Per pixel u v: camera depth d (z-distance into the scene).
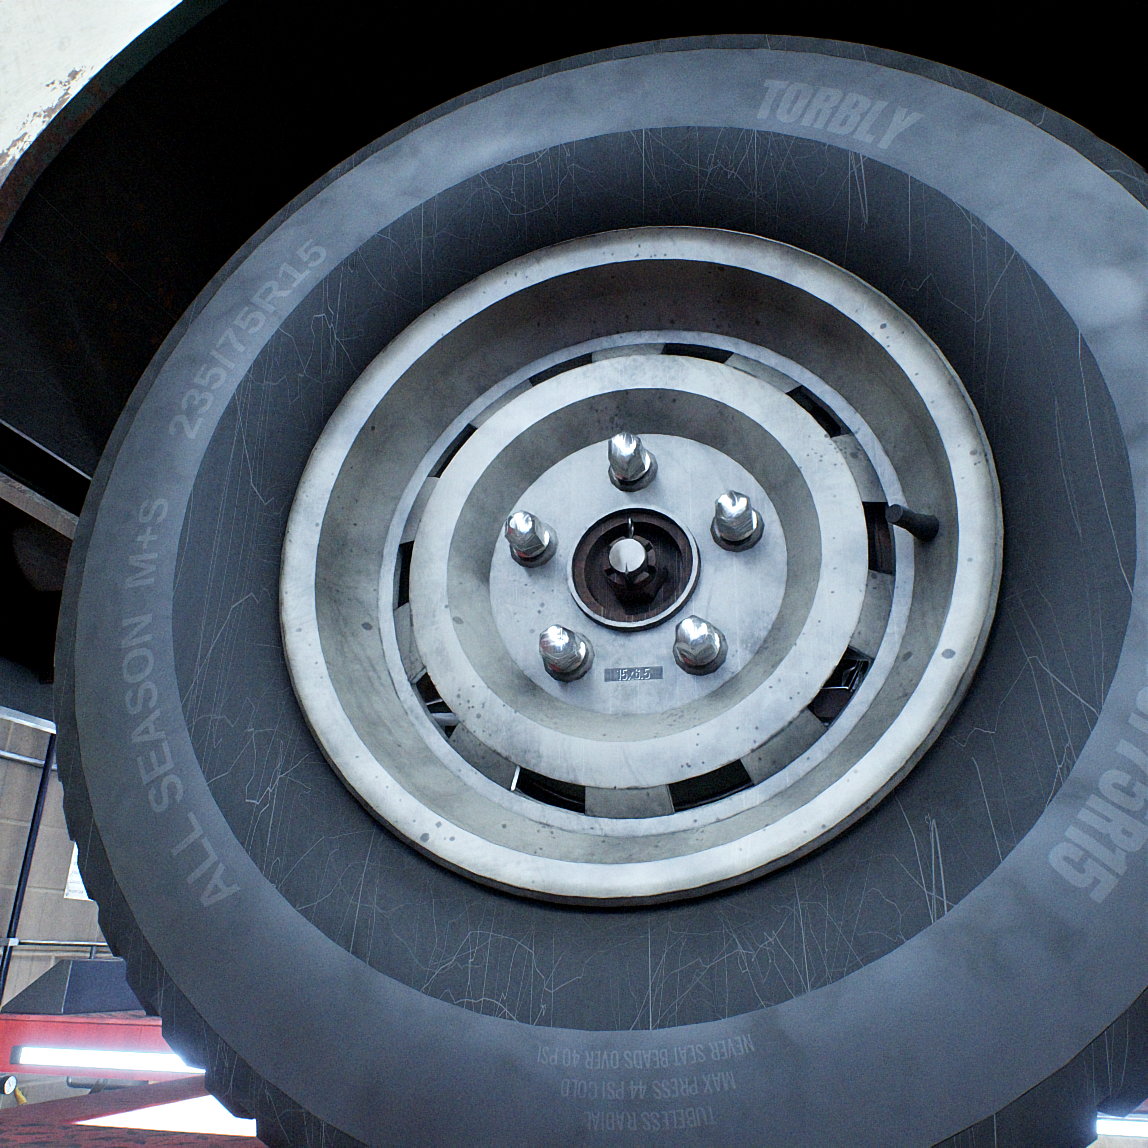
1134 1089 0.395
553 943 0.472
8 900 3.244
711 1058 0.422
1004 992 0.405
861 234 0.575
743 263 0.607
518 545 0.620
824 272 0.585
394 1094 0.449
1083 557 0.468
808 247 0.596
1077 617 0.459
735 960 0.442
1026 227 0.530
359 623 0.627
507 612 0.631
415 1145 0.442
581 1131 0.425
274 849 0.512
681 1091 0.420
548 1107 0.431
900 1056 0.406
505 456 0.651
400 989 0.466
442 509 0.642
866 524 0.595
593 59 0.666
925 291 0.555
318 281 0.645
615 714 0.589
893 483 0.584
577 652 0.590
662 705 0.584
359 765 0.546
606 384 0.647
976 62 0.762
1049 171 0.540
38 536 1.251
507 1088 0.438
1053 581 0.472
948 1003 0.408
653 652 0.597
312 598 0.596
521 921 0.486
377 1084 0.453
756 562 0.602
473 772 0.583
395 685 0.616
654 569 0.609
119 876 0.529
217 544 0.598
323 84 0.801
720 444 0.634
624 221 0.636
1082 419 0.490
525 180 0.640
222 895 0.504
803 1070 0.412
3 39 0.740
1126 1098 0.395
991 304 0.530
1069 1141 0.395
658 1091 0.422
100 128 0.724
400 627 0.627
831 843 0.475
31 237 0.719
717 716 0.549
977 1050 0.400
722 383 0.625
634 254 0.629
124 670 0.570
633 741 0.556
